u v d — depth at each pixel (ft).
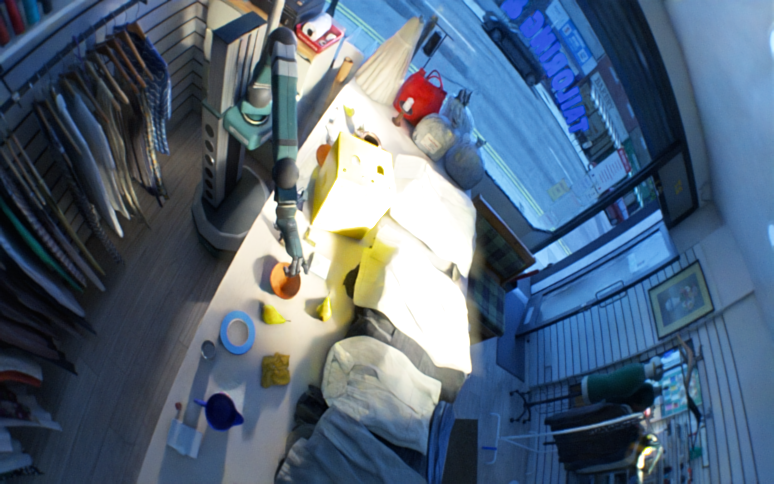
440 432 3.373
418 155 5.805
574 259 10.414
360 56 5.820
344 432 2.370
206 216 4.685
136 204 3.603
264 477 2.319
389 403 2.757
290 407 2.769
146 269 4.320
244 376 2.622
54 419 2.128
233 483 2.123
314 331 3.262
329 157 3.524
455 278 4.910
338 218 3.660
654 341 5.569
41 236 1.431
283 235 2.369
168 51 3.989
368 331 3.253
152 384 3.717
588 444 5.216
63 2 1.048
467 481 4.955
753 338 2.362
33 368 1.506
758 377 1.947
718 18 1.419
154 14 3.059
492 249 7.287
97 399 2.907
